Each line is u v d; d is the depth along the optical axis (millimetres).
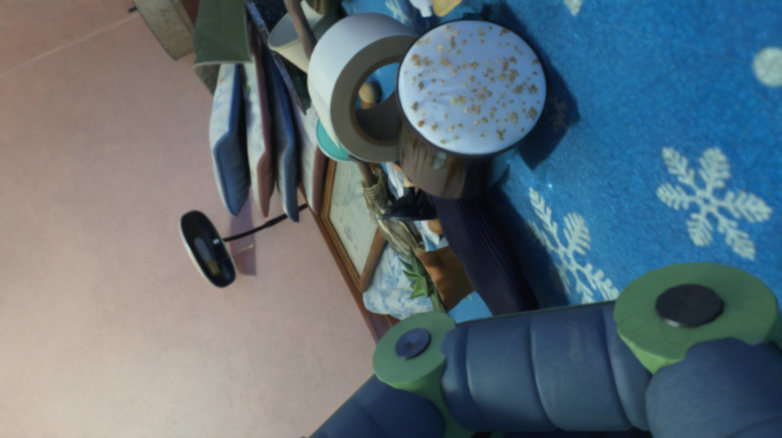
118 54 2096
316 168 1306
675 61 186
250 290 1771
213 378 1687
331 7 578
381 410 66
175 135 1969
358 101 814
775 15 143
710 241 216
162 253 1828
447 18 364
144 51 2094
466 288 580
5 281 1826
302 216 1843
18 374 1723
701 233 219
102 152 1963
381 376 69
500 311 426
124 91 2041
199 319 1749
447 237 507
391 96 477
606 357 55
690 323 51
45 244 1861
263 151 1190
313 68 419
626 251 283
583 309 62
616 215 275
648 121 216
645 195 244
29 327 1770
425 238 780
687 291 55
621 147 243
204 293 1776
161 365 1709
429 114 256
